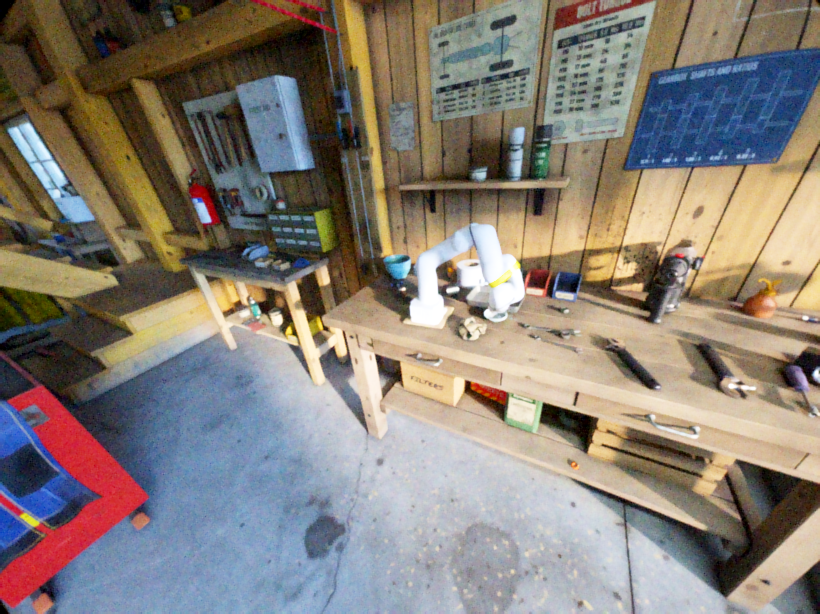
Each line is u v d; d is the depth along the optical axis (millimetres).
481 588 1176
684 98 1055
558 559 1236
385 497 1509
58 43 2430
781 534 919
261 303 3106
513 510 1407
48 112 3148
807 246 1087
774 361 931
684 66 1028
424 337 1203
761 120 1004
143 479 1718
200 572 1307
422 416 1596
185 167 2555
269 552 1343
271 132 1808
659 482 1205
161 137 2393
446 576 1215
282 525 1435
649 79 1076
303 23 1515
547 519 1363
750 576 1020
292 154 1808
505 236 1571
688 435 841
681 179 1152
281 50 1693
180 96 2259
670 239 1250
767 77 961
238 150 2170
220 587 1255
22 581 1158
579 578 1181
